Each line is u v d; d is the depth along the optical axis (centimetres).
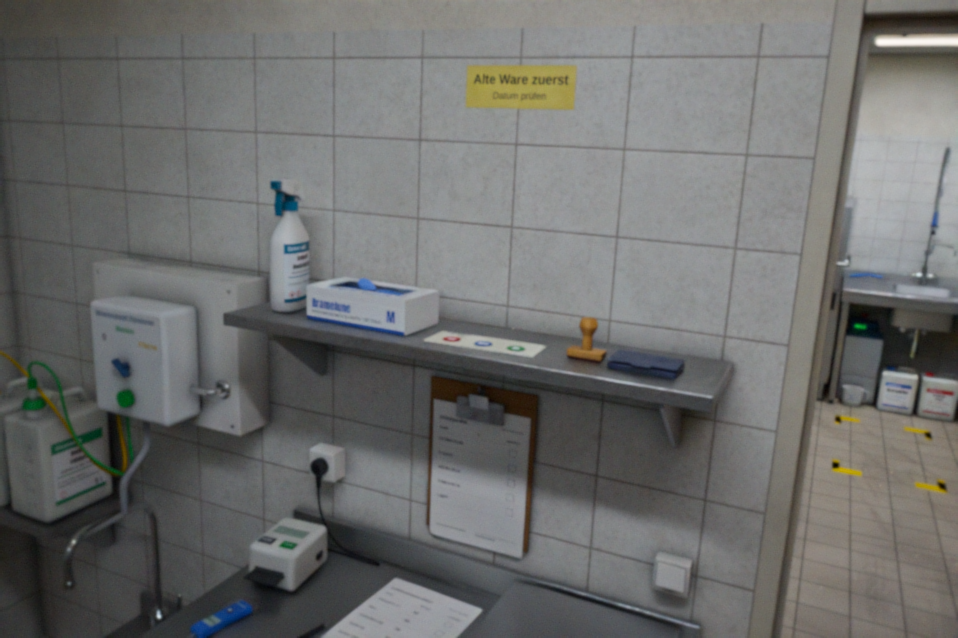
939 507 414.4
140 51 173.2
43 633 231.5
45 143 192.0
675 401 113.2
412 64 145.3
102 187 186.3
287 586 154.3
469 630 145.9
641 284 134.5
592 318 125.5
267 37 158.1
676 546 140.7
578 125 134.0
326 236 161.0
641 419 139.1
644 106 128.7
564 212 138.0
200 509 192.7
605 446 143.0
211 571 195.2
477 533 157.4
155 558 188.7
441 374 155.3
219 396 168.3
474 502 156.3
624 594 147.0
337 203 158.3
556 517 150.2
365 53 149.1
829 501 415.5
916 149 589.0
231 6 160.4
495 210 143.6
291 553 153.5
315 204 160.7
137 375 164.1
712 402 111.0
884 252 611.2
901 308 559.4
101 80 180.0
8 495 192.4
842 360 587.2
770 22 118.3
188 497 193.8
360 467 168.6
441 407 155.4
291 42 155.8
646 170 130.5
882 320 620.8
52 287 201.0
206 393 165.3
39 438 179.8
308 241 153.3
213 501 190.2
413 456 162.0
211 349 167.3
